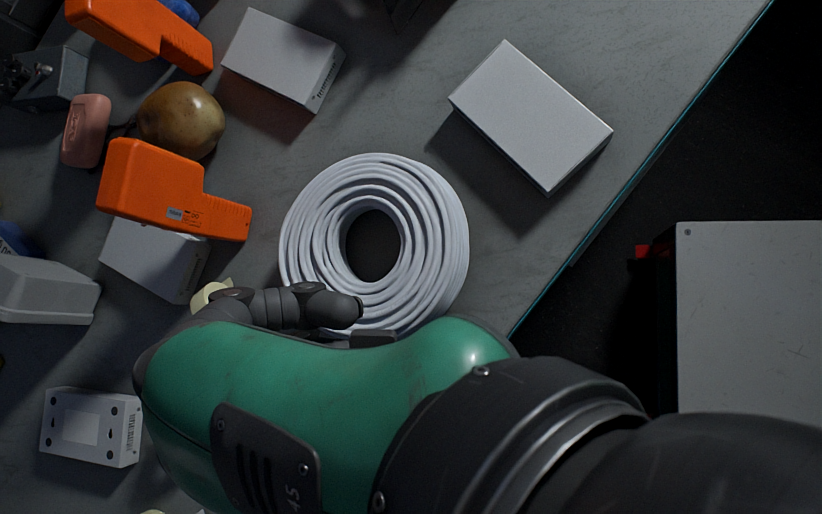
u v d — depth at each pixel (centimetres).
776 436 5.6
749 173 110.7
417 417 8.9
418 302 36.9
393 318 37.3
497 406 7.6
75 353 55.9
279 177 49.2
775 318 81.1
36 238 60.4
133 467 51.2
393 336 13.7
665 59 38.1
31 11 66.1
